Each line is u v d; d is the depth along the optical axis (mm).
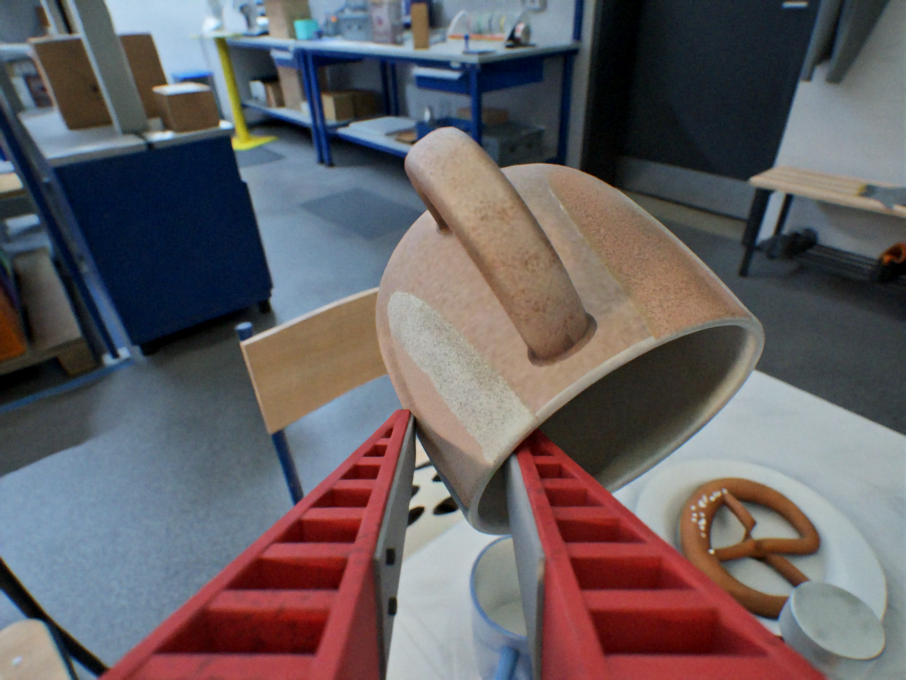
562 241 119
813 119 2312
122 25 4805
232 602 65
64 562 1367
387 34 3321
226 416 1816
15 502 1541
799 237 2426
